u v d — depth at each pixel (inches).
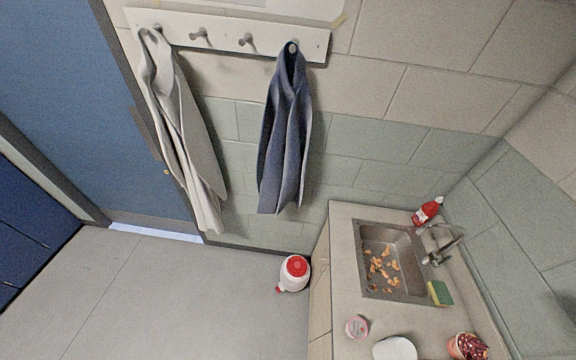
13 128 43.53
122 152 46.13
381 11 21.72
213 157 36.82
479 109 27.89
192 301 58.92
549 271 22.44
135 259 65.78
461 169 35.73
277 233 60.21
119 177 53.27
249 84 29.25
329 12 22.29
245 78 28.69
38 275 59.30
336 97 29.17
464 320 30.27
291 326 56.81
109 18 24.87
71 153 48.49
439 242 39.21
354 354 26.37
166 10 23.44
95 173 53.26
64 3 26.18
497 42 22.29
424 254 37.73
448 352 27.24
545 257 23.03
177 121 29.36
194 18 23.37
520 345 23.98
